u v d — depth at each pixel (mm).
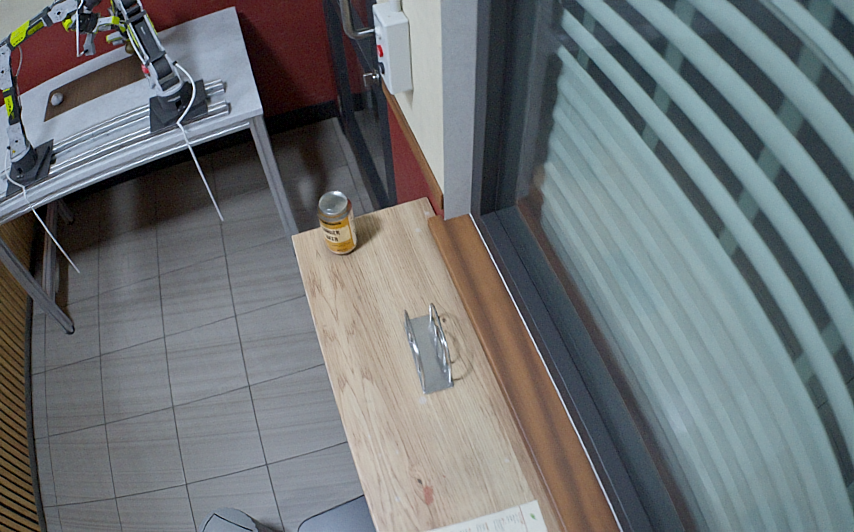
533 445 896
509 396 949
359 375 1018
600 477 845
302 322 2140
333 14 2051
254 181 2572
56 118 1772
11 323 1917
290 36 2364
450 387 993
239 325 2142
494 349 1001
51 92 1876
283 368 2032
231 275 2278
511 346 1003
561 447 890
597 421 867
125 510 1709
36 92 1901
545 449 890
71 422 1903
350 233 1126
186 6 2073
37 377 2016
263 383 2000
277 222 2425
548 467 872
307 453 1848
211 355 2071
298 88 2594
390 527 857
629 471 808
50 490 1724
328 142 2692
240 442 1871
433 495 886
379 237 1194
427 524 858
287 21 2301
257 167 2624
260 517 1714
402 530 854
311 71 2544
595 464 854
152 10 2023
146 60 1538
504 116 920
